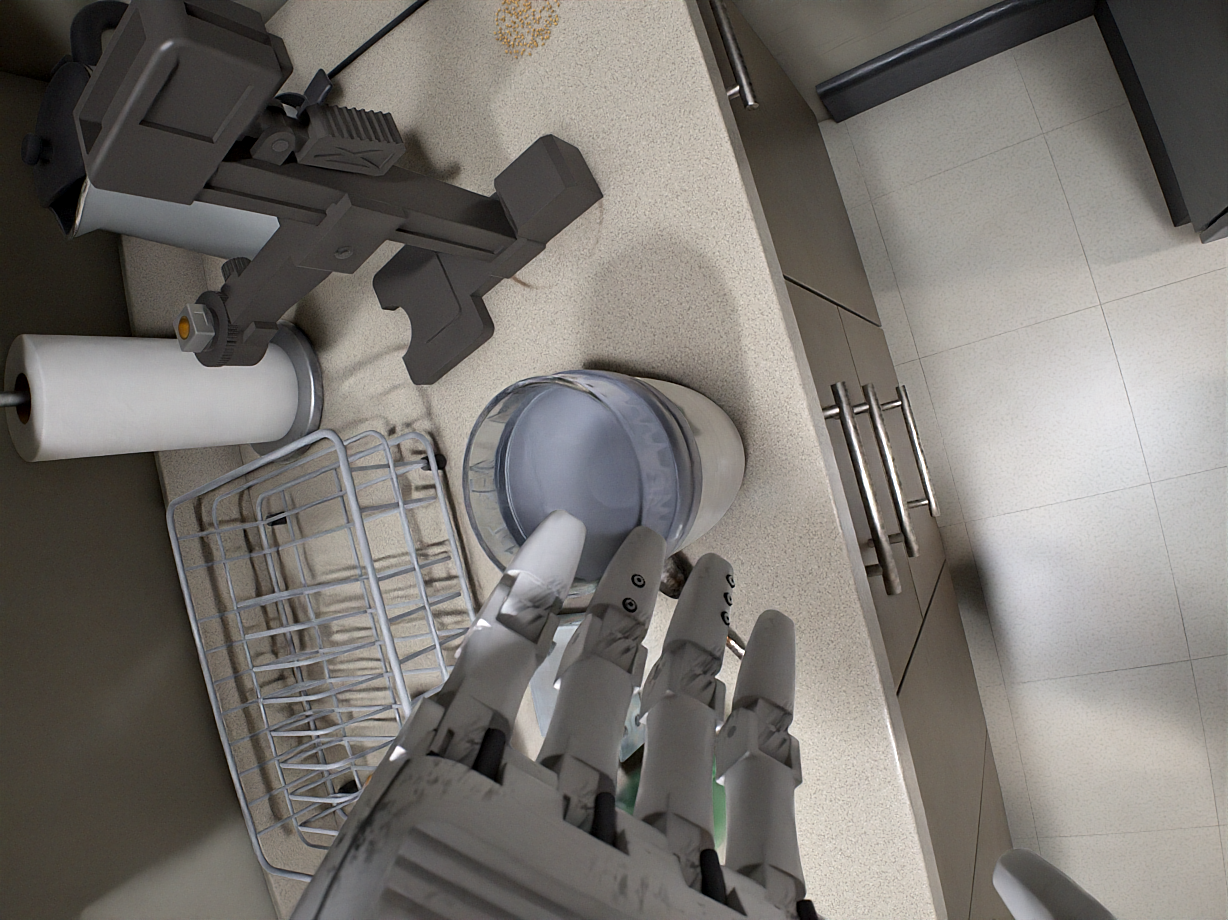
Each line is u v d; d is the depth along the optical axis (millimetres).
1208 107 711
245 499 724
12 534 537
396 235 419
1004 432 1152
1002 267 1127
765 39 944
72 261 628
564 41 484
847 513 444
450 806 77
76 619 566
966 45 1041
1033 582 1150
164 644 628
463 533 576
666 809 111
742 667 161
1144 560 1060
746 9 865
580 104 483
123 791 561
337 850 71
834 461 448
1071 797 1141
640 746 510
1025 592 1157
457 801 78
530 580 138
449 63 539
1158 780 1068
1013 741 1185
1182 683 1042
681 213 453
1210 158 759
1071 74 1038
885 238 1218
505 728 108
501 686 112
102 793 546
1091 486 1092
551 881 70
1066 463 1108
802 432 428
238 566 698
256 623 700
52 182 463
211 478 696
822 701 437
